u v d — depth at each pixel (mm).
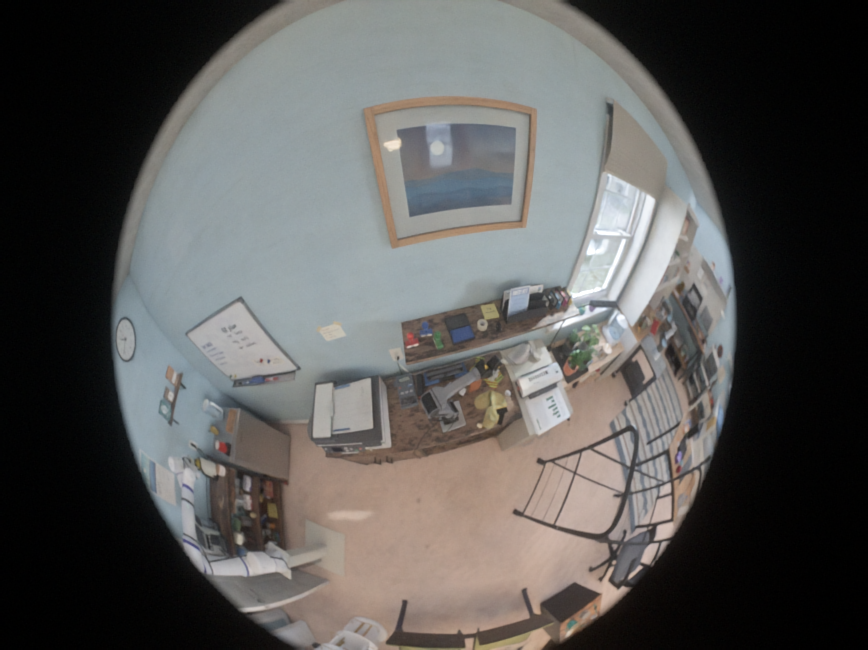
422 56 260
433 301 926
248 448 1050
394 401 1211
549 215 678
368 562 974
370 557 1011
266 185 413
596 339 1149
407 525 1220
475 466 1486
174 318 521
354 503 1350
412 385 1222
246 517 723
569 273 947
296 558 627
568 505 1025
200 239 391
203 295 555
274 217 498
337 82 274
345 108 341
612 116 257
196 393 850
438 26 177
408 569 939
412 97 356
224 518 450
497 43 208
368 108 345
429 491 1402
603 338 1346
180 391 640
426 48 240
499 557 910
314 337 944
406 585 823
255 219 472
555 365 1131
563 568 594
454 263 796
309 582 612
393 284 816
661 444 785
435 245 724
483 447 1577
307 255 636
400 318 965
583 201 624
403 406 1155
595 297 1353
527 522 1061
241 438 1010
